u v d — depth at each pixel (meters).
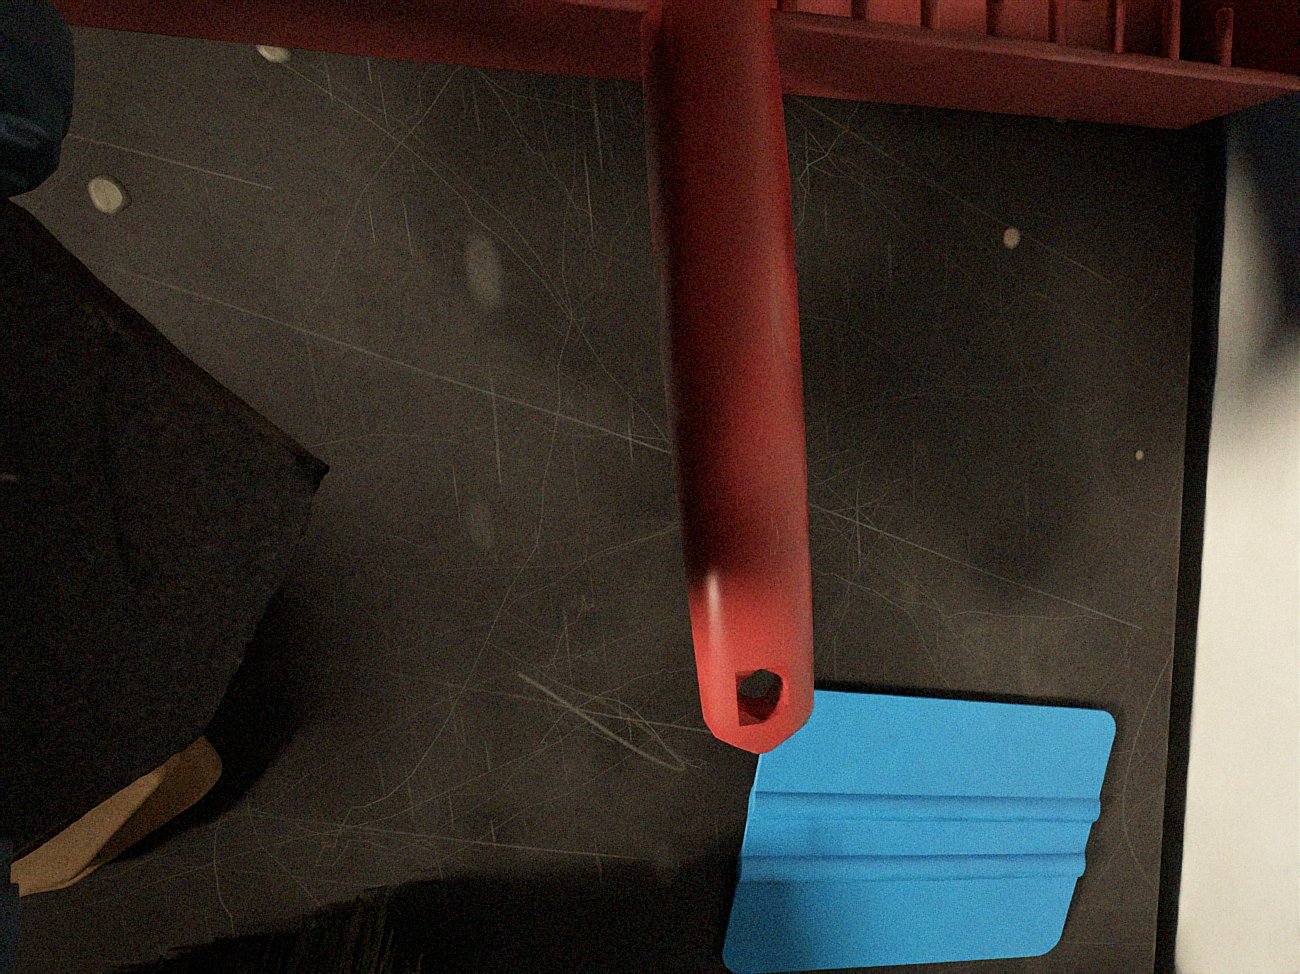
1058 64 0.166
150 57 0.152
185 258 0.159
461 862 0.201
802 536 0.157
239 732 0.179
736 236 0.142
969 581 0.234
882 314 0.209
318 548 0.177
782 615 0.154
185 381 0.087
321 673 0.182
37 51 0.072
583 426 0.190
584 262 0.183
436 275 0.174
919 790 0.237
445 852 0.199
